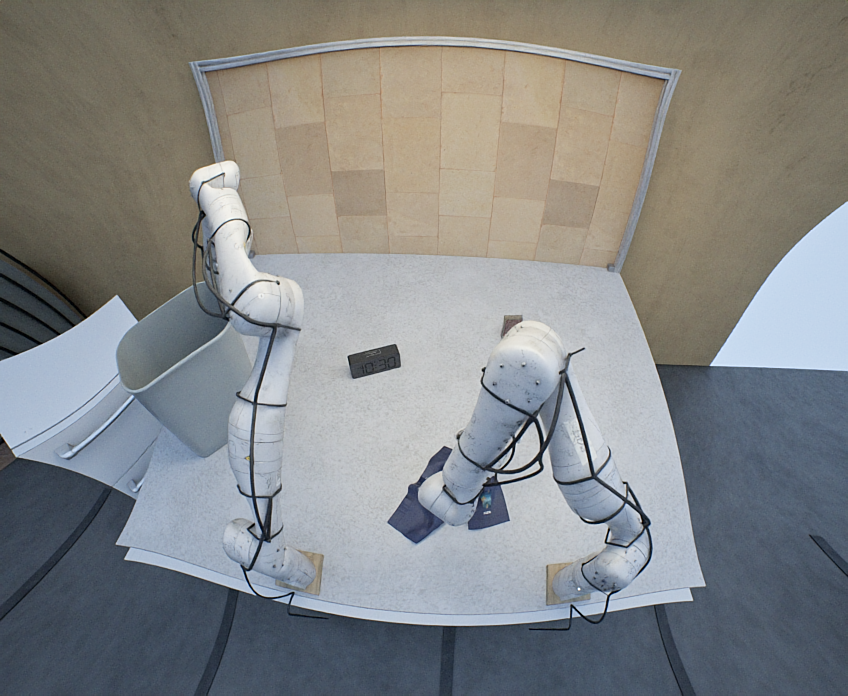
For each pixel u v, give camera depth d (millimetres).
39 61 1097
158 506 850
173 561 755
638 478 956
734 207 1353
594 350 1266
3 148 1334
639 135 1093
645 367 1218
